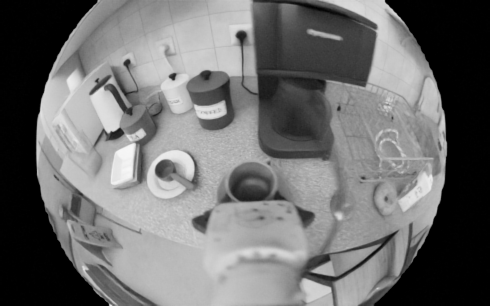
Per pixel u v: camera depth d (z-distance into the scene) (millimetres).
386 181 287
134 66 588
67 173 397
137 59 557
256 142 407
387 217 228
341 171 66
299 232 129
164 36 479
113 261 816
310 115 51
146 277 794
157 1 328
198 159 390
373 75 468
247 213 172
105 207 310
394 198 229
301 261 106
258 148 395
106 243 789
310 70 195
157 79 660
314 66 188
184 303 676
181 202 324
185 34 480
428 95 305
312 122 53
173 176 322
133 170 331
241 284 71
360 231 234
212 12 405
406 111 450
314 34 149
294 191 319
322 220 271
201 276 860
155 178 352
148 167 387
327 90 535
